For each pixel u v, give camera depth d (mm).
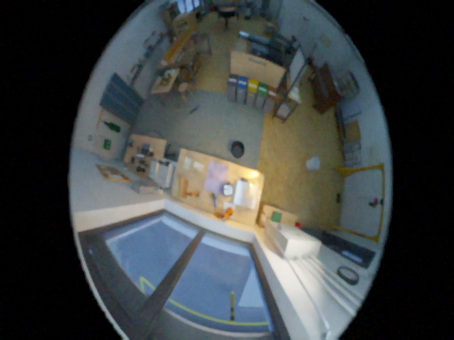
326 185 2466
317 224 2413
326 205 2437
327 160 2502
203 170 1573
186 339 176
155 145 1756
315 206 2439
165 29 1749
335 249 1280
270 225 1209
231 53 1540
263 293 504
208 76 2606
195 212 1340
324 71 1646
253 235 1268
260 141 2510
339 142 2542
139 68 1742
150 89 2618
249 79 1993
